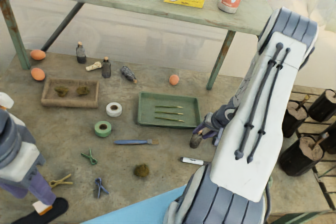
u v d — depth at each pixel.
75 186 0.738
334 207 0.952
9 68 0.960
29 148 0.252
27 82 0.939
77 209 0.698
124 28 1.137
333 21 1.239
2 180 0.253
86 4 1.025
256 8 0.773
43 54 1.020
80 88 0.947
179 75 1.216
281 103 0.349
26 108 0.865
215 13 0.667
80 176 0.761
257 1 0.818
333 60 1.459
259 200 0.302
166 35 1.195
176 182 0.838
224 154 0.308
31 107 0.873
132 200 0.757
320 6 1.163
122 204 0.741
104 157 0.825
